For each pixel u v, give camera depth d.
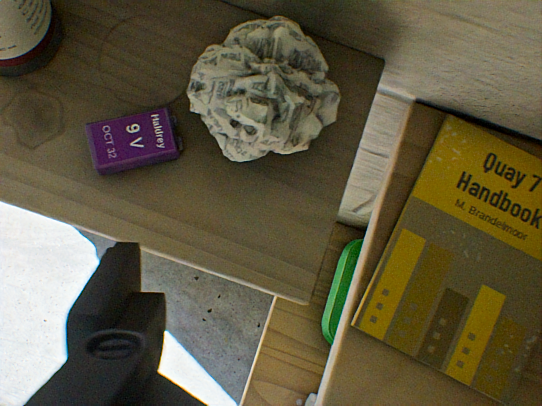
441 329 0.398
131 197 0.360
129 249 0.146
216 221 0.362
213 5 0.381
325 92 0.320
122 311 0.135
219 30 0.379
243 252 0.360
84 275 1.250
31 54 0.347
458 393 0.399
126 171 0.361
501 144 0.420
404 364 0.399
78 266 1.252
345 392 0.393
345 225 0.881
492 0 0.300
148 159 0.349
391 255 0.402
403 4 0.326
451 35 0.339
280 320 0.853
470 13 0.315
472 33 0.331
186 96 0.371
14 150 0.358
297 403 0.838
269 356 0.844
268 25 0.317
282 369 0.843
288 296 0.359
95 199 0.358
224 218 0.362
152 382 0.111
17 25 0.316
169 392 0.108
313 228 0.366
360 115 0.379
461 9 0.314
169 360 1.240
